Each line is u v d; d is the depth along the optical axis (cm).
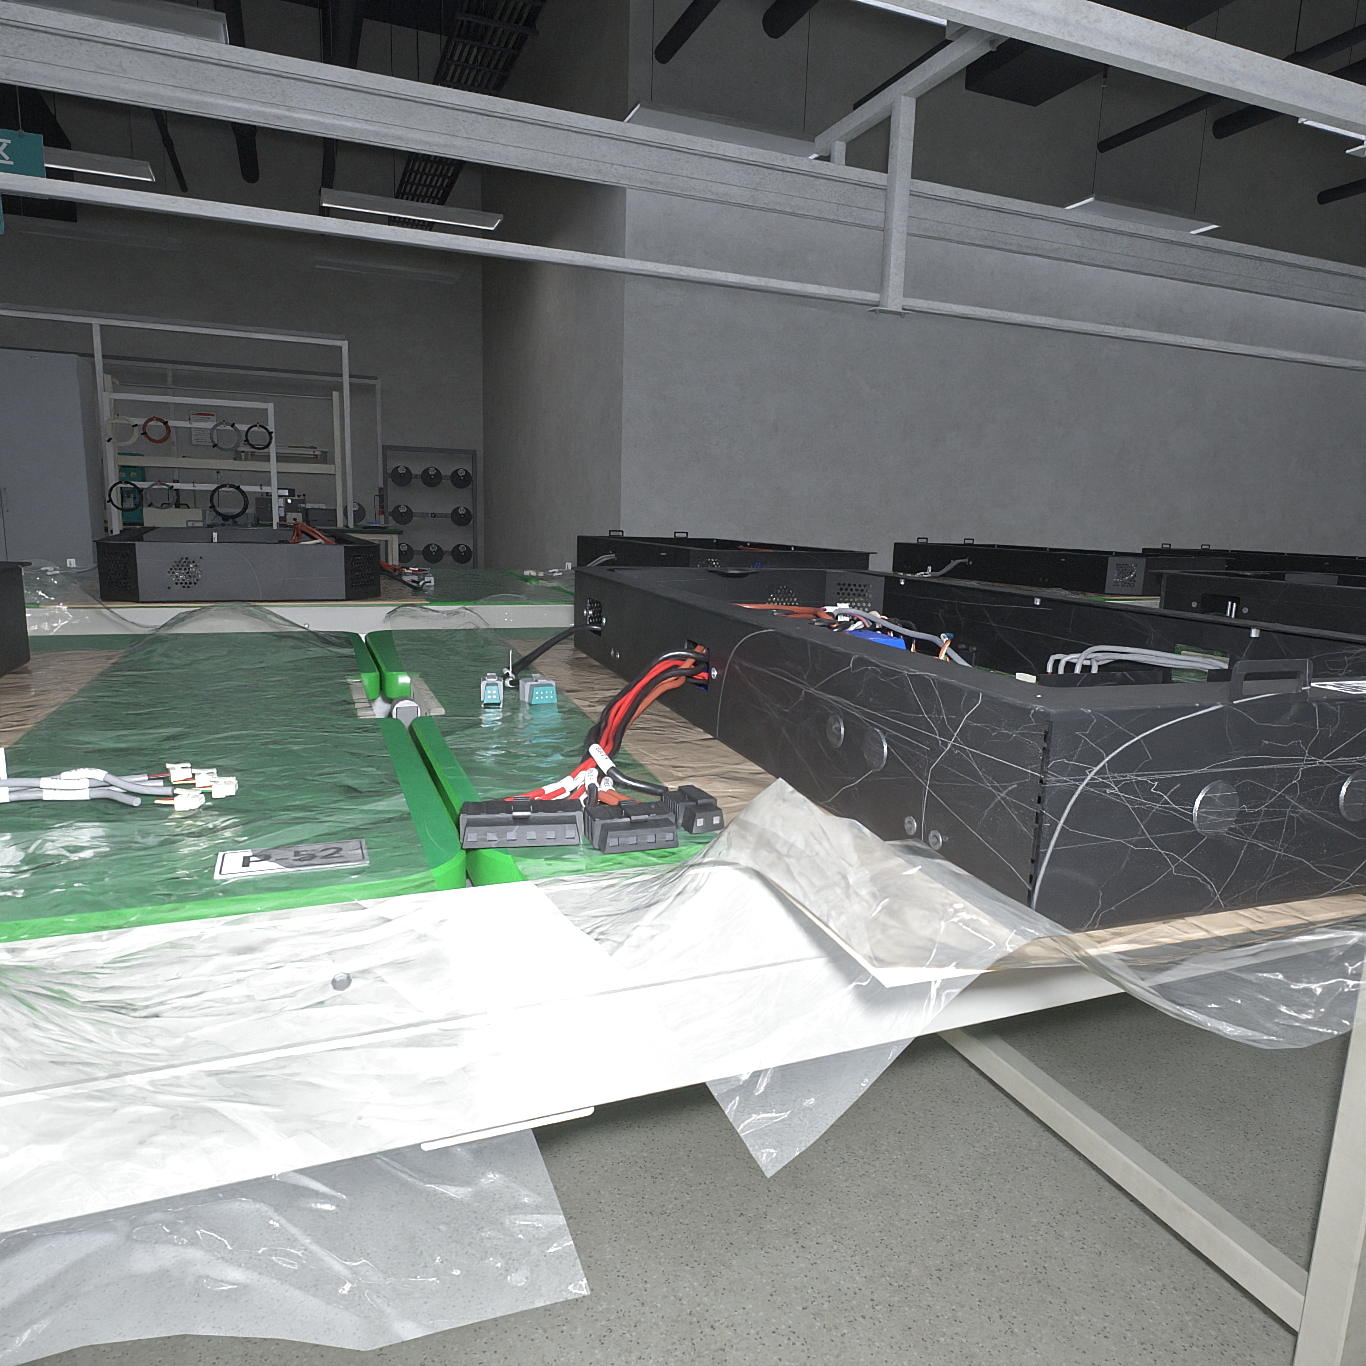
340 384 923.0
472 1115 46.8
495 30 535.9
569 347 668.2
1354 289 320.3
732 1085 164.3
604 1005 48.5
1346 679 48.6
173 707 80.6
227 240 865.9
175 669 98.4
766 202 236.9
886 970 37.0
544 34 696.5
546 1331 114.0
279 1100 43.0
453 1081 46.1
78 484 577.6
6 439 560.0
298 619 165.5
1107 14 97.9
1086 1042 181.6
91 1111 40.1
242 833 50.7
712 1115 156.0
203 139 845.1
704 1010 50.9
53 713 77.0
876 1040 55.9
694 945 49.9
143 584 155.0
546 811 50.4
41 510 572.8
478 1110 46.9
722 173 231.3
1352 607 132.7
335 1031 43.4
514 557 864.8
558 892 46.4
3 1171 39.2
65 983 38.8
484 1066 46.6
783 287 215.8
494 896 45.3
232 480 902.6
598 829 49.2
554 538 728.3
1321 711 42.9
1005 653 109.7
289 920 41.9
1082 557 252.3
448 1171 140.8
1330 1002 200.2
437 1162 142.7
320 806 55.6
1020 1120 157.2
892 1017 56.0
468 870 53.2
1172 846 41.4
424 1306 117.0
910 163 217.8
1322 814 44.2
